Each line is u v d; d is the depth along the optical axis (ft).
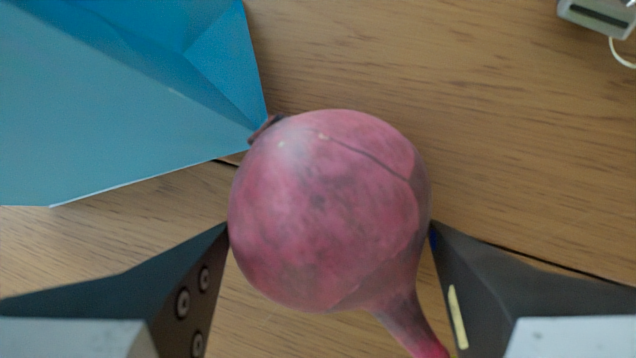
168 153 0.519
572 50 0.466
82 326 0.218
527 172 0.478
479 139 0.494
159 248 0.622
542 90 0.475
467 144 0.498
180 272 0.290
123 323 0.220
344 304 0.356
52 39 0.236
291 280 0.329
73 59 0.262
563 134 0.468
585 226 0.459
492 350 0.253
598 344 0.200
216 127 0.459
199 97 0.408
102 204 0.655
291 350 0.557
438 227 0.389
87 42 0.264
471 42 0.499
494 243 0.489
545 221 0.471
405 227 0.336
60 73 0.276
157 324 0.238
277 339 0.563
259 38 0.581
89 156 0.467
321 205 0.309
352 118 0.364
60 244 0.679
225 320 0.587
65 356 0.199
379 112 0.530
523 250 0.478
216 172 0.596
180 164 0.590
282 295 0.347
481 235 0.491
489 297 0.258
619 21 0.378
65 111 0.334
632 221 0.446
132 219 0.637
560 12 0.398
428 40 0.514
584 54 0.463
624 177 0.449
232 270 0.585
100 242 0.655
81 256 0.666
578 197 0.462
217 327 0.590
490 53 0.492
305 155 0.328
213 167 0.598
